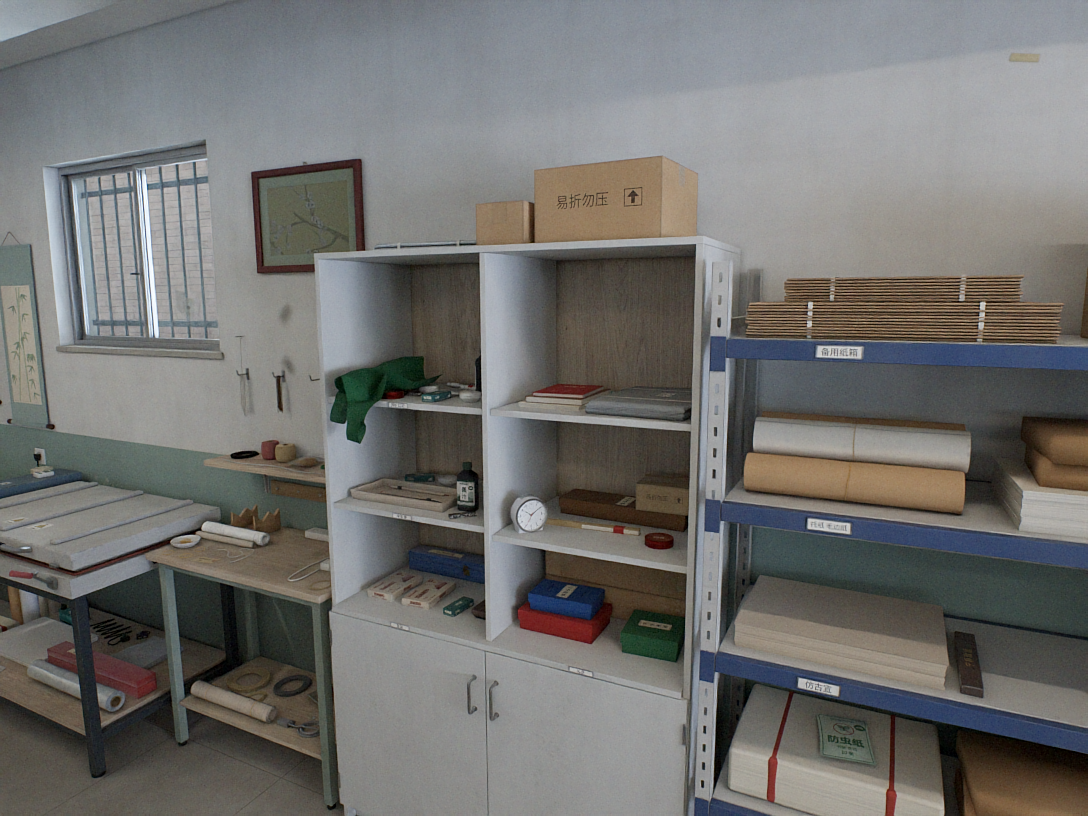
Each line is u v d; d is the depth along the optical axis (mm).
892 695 1493
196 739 2813
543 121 2196
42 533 2672
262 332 2867
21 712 2990
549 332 2220
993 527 1413
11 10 2132
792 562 2036
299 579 2389
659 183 1670
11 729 2869
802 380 1957
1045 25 1607
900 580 1911
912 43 1731
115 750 2739
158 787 2530
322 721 2372
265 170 2713
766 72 1890
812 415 1756
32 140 3398
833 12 1799
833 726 1806
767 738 1782
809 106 1854
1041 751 1645
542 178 1826
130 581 3520
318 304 2108
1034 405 1720
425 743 2131
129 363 3286
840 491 1572
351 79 2500
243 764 2661
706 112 1974
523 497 1975
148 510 2967
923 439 1538
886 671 1547
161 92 2946
